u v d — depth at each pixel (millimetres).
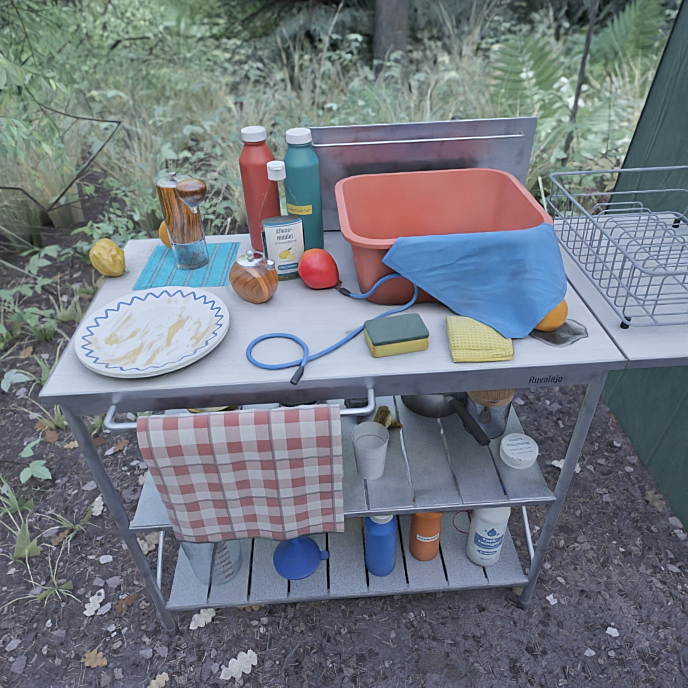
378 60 4600
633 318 932
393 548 1230
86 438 902
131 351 883
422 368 843
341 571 1291
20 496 1581
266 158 1055
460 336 871
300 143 1015
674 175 1520
